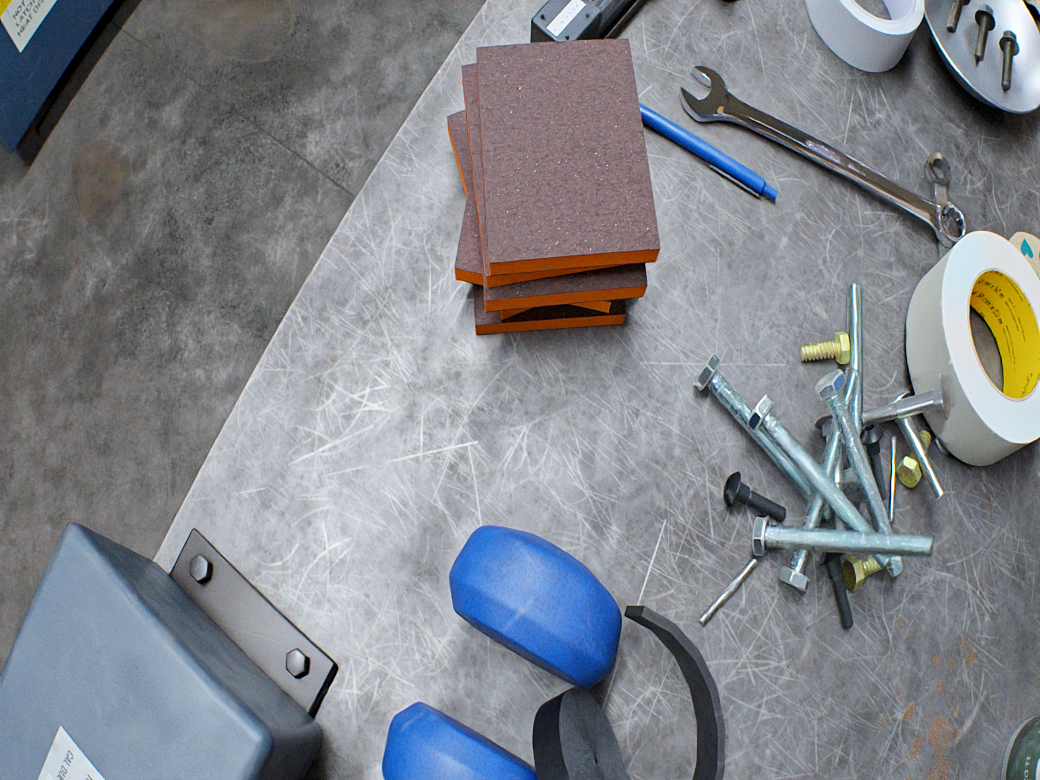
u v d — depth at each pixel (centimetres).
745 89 56.9
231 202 153.2
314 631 46.4
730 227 53.8
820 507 46.6
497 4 58.1
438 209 53.5
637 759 45.0
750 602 47.5
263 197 153.5
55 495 136.8
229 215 152.4
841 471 47.8
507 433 49.8
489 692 45.8
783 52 58.0
